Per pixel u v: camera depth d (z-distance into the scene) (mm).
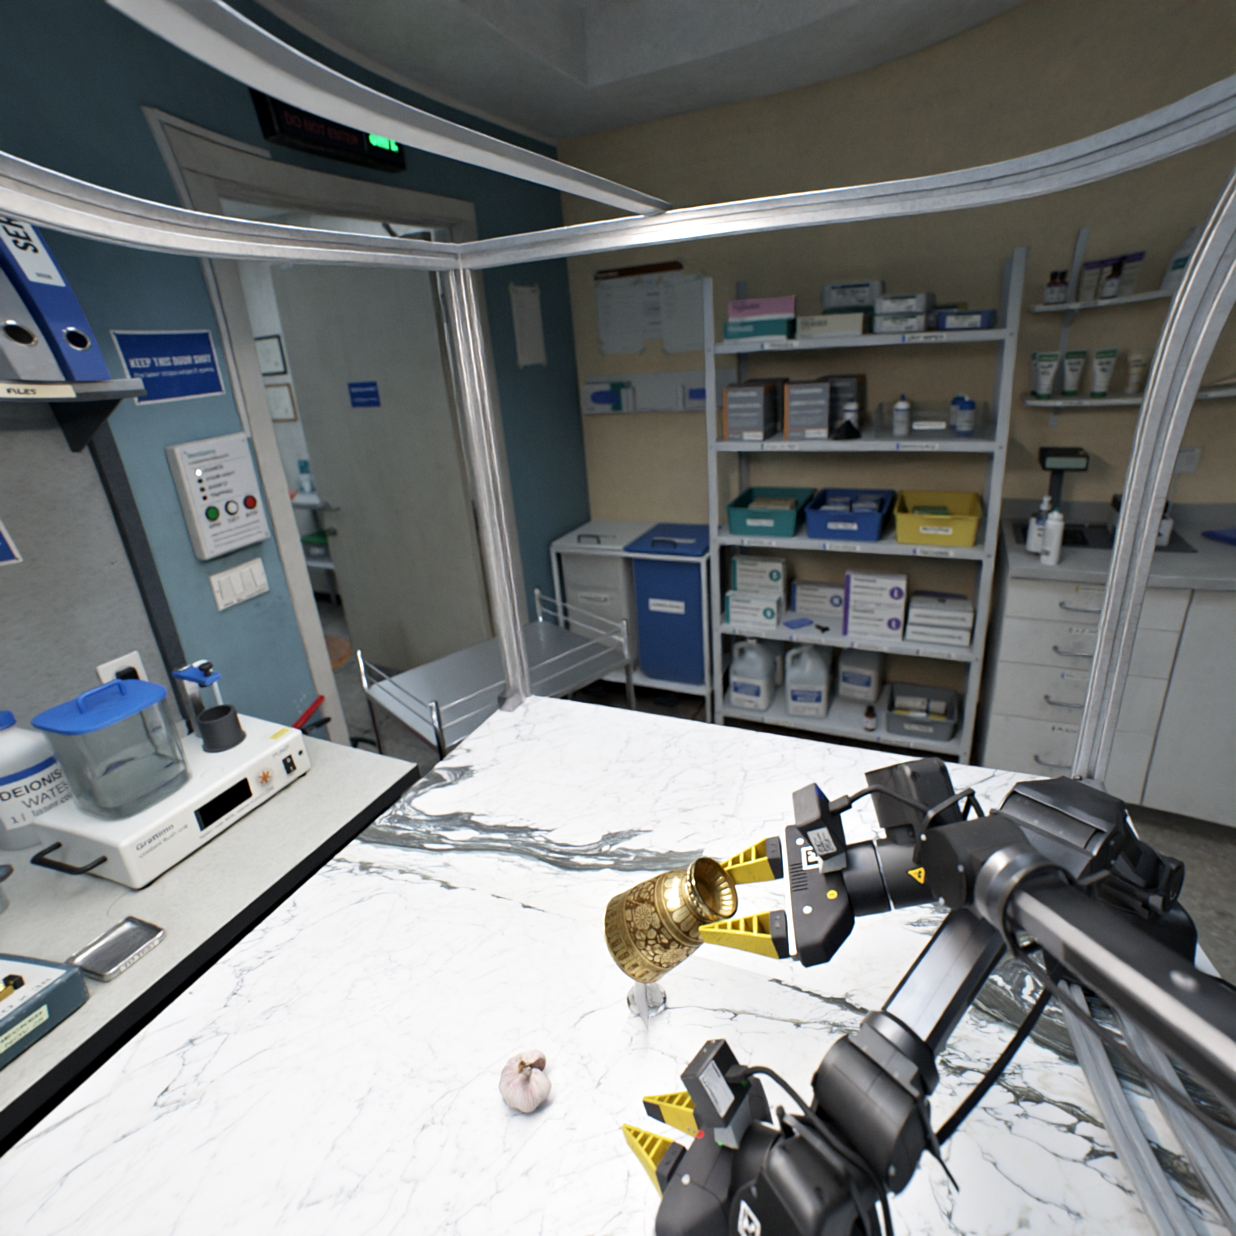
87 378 1123
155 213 743
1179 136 809
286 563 1845
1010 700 2287
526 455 2872
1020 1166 658
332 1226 655
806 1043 753
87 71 1425
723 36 2056
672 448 3126
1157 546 2168
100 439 1365
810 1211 414
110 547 1417
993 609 2631
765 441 2480
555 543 3027
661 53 2141
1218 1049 322
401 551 3032
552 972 870
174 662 1540
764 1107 551
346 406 2895
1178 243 2177
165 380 1521
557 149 2875
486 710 1852
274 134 1670
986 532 2241
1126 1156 659
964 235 2373
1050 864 419
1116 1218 646
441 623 3062
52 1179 751
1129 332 2276
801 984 825
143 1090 790
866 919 908
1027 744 2312
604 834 1108
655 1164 548
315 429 3049
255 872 1090
